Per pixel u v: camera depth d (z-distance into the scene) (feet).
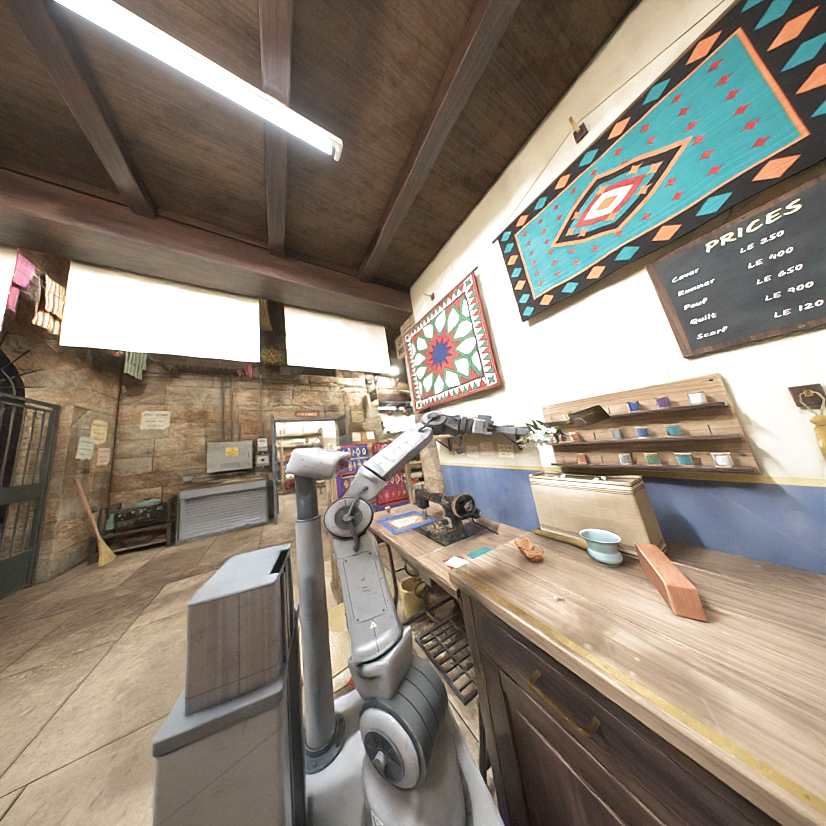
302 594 1.490
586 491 2.210
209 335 4.420
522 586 1.723
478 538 3.108
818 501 1.587
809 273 1.562
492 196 3.799
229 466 11.601
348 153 3.239
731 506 1.893
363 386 17.129
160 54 2.067
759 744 0.795
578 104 2.719
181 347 4.152
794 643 1.125
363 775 1.080
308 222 4.160
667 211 2.046
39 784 2.455
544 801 1.391
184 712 0.802
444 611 4.402
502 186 3.632
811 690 0.932
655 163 2.101
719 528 1.948
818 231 1.531
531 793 1.483
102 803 2.272
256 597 0.931
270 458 13.033
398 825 0.933
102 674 3.713
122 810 2.214
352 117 2.890
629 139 2.243
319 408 15.099
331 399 15.645
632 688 0.995
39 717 3.139
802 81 1.519
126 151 2.942
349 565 1.364
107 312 3.774
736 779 0.747
